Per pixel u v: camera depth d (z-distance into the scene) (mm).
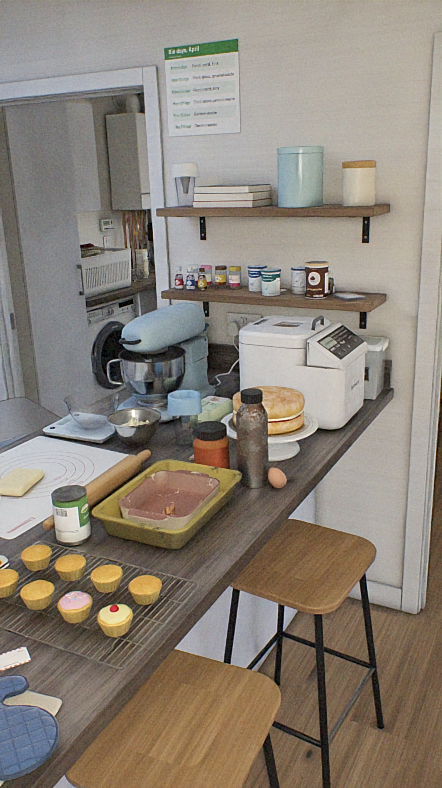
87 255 4459
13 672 1110
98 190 4752
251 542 1471
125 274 4758
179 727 1316
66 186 4054
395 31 2108
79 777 1215
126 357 2283
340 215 2154
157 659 1157
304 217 2418
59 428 2111
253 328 2118
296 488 1711
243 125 2423
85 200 4644
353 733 2117
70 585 1339
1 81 2858
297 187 2192
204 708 1361
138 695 1406
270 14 2268
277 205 2390
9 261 3870
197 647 1948
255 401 1660
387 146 2218
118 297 4598
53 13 2648
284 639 2549
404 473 2525
